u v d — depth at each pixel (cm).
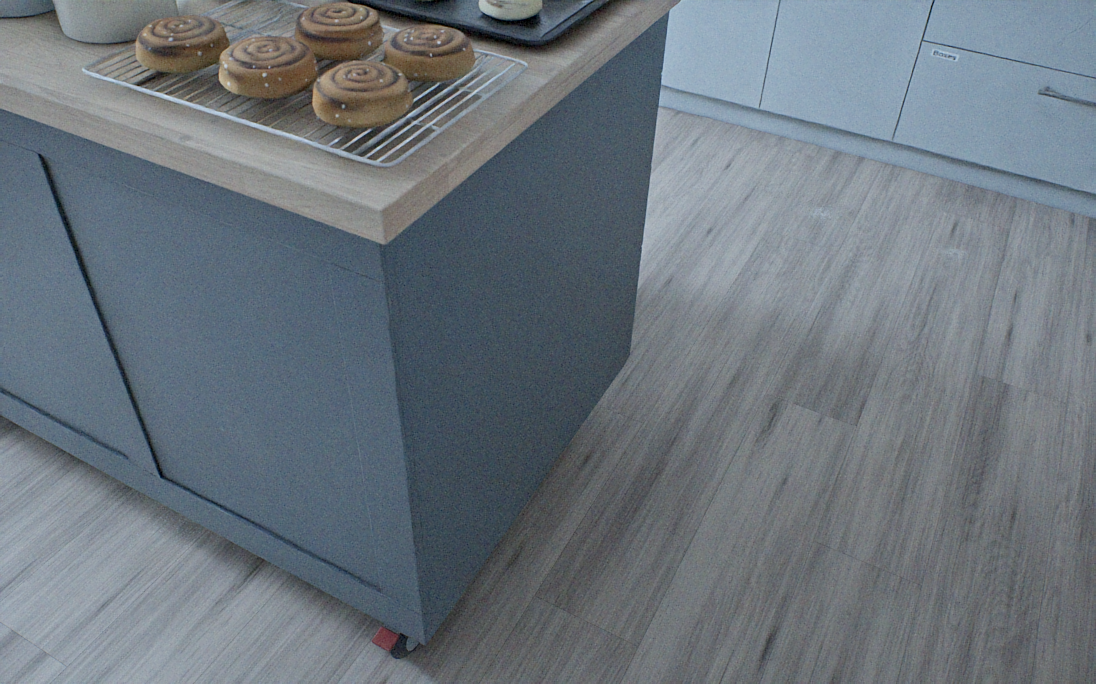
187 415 125.9
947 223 244.0
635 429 181.7
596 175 128.9
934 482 173.1
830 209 248.0
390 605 127.6
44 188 108.3
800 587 154.2
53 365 139.0
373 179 81.0
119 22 101.2
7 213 118.0
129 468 146.1
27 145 104.6
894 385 193.8
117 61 94.8
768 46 259.3
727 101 281.7
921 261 229.9
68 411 146.7
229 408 118.6
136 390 129.4
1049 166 240.4
